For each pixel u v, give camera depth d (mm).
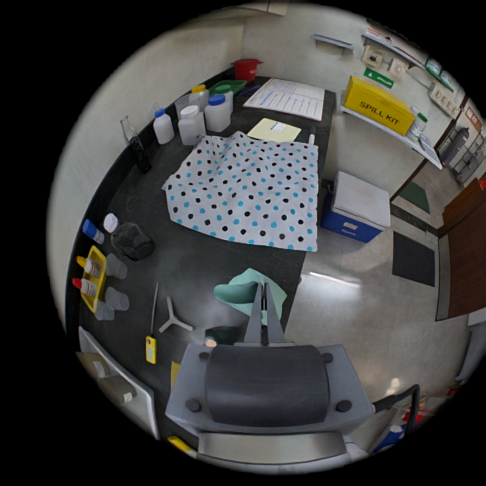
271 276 367
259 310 140
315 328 1167
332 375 62
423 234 1609
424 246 1546
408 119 561
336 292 1280
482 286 691
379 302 1281
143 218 374
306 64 674
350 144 1135
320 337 1145
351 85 547
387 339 1164
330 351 77
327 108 658
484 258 747
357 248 1432
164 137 454
